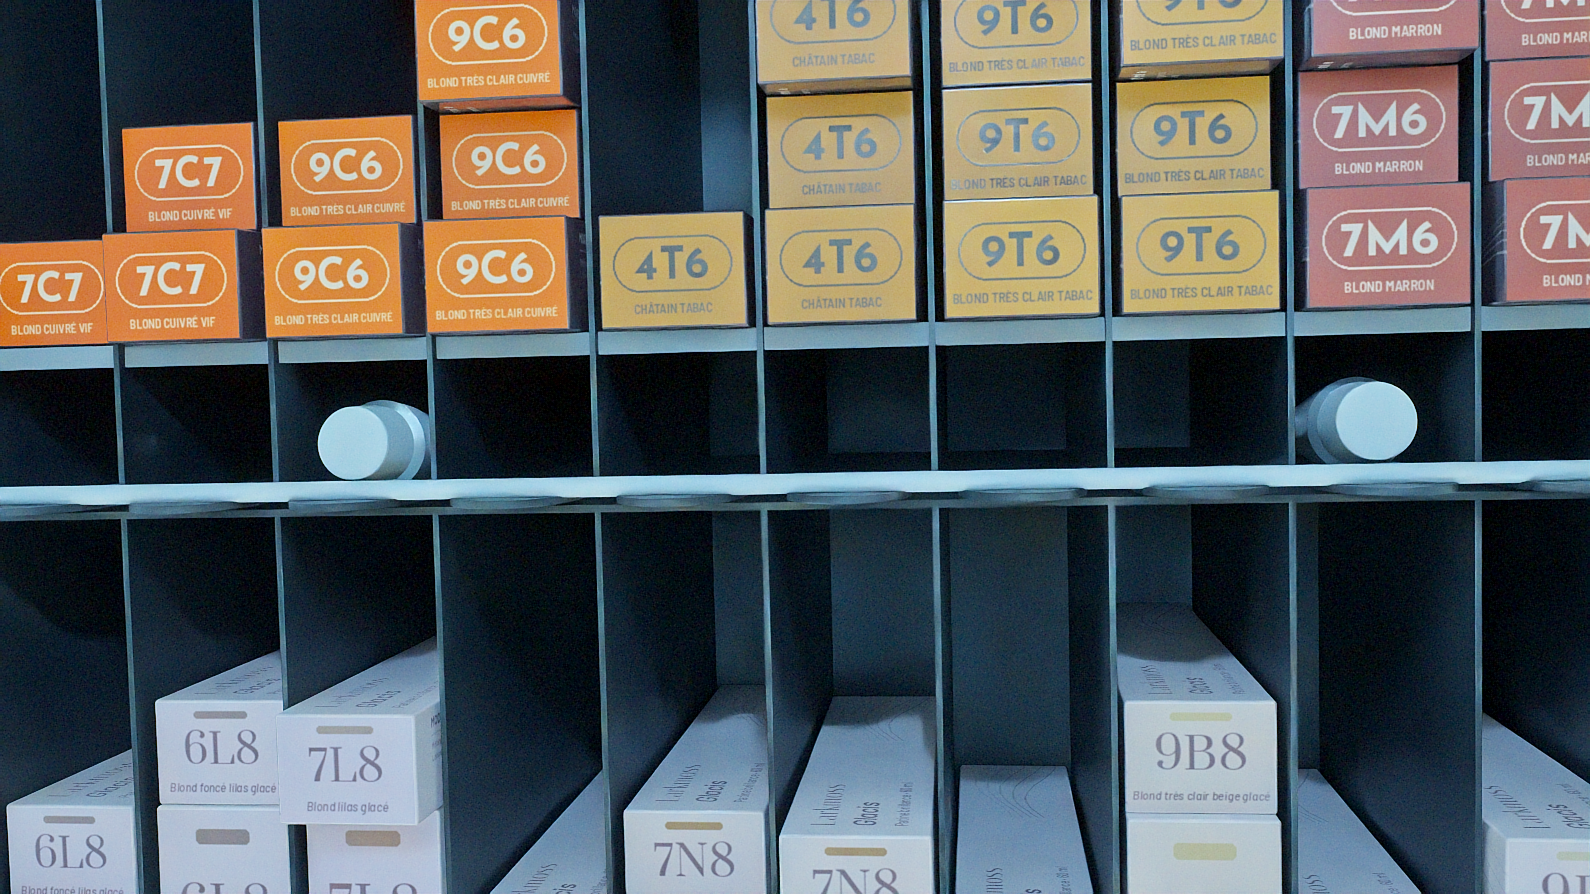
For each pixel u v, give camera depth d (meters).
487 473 0.452
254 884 0.425
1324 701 0.545
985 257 0.379
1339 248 0.371
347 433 0.410
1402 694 0.445
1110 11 0.394
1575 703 0.433
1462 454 0.386
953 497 0.399
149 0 0.437
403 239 0.399
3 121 0.441
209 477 0.467
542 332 0.402
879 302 0.386
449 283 0.395
